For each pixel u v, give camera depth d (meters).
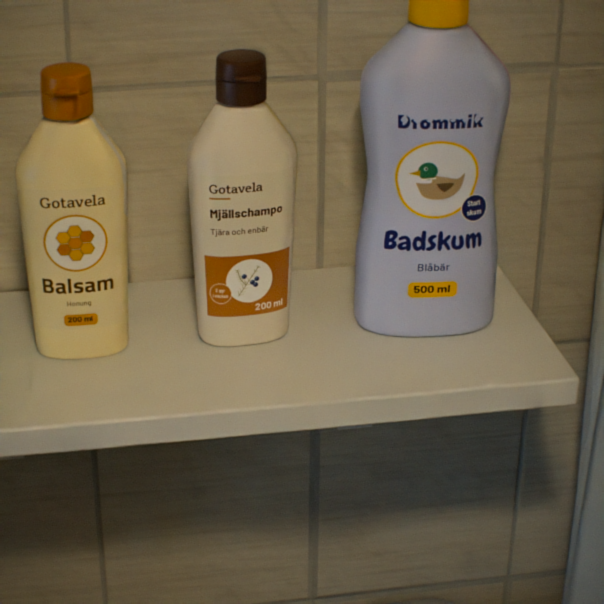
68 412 0.779
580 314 0.999
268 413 0.788
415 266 0.833
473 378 0.815
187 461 0.996
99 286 0.809
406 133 0.797
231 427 0.788
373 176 0.822
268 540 1.039
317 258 0.943
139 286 0.916
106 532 1.010
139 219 0.906
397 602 1.076
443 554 1.075
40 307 0.814
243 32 0.863
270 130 0.791
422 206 0.819
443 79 0.783
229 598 1.057
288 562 1.052
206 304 0.832
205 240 0.811
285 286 0.838
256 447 1.001
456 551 1.076
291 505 1.029
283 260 0.828
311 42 0.873
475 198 0.822
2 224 0.891
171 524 1.017
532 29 0.896
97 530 1.009
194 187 0.800
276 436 1.000
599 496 0.958
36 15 0.834
